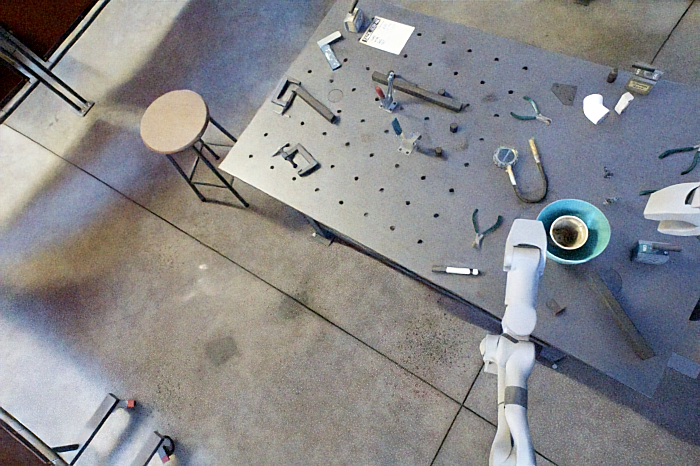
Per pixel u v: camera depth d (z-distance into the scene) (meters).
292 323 2.333
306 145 1.652
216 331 2.404
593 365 1.227
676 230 1.016
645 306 1.251
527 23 2.652
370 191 1.536
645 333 1.230
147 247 2.669
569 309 1.285
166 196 2.765
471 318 2.162
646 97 1.450
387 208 1.502
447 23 1.703
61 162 3.022
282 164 1.645
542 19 2.640
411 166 1.536
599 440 1.903
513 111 1.527
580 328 1.263
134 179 2.857
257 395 2.246
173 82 3.066
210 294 2.484
